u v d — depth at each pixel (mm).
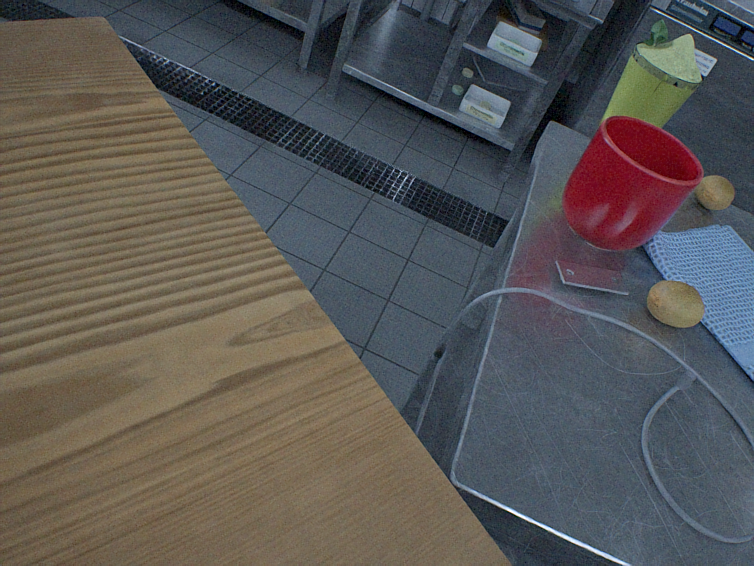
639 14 2035
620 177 626
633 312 640
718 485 515
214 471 283
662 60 725
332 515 286
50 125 405
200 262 365
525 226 687
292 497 286
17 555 234
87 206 368
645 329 627
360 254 1910
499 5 2564
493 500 441
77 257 341
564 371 550
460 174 2400
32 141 390
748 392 610
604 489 477
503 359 537
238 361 327
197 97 2208
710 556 463
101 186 382
